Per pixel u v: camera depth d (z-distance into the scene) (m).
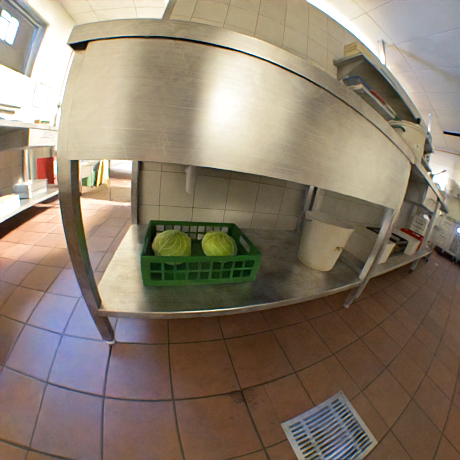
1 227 0.743
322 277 0.701
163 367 0.419
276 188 1.129
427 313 0.639
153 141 0.256
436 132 1.746
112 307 0.390
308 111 0.299
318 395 0.353
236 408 0.327
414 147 0.608
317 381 0.405
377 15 0.483
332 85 0.279
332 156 0.356
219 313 0.477
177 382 0.382
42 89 0.944
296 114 0.297
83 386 0.261
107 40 0.150
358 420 0.224
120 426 0.201
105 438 0.150
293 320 0.689
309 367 0.464
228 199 1.070
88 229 1.136
